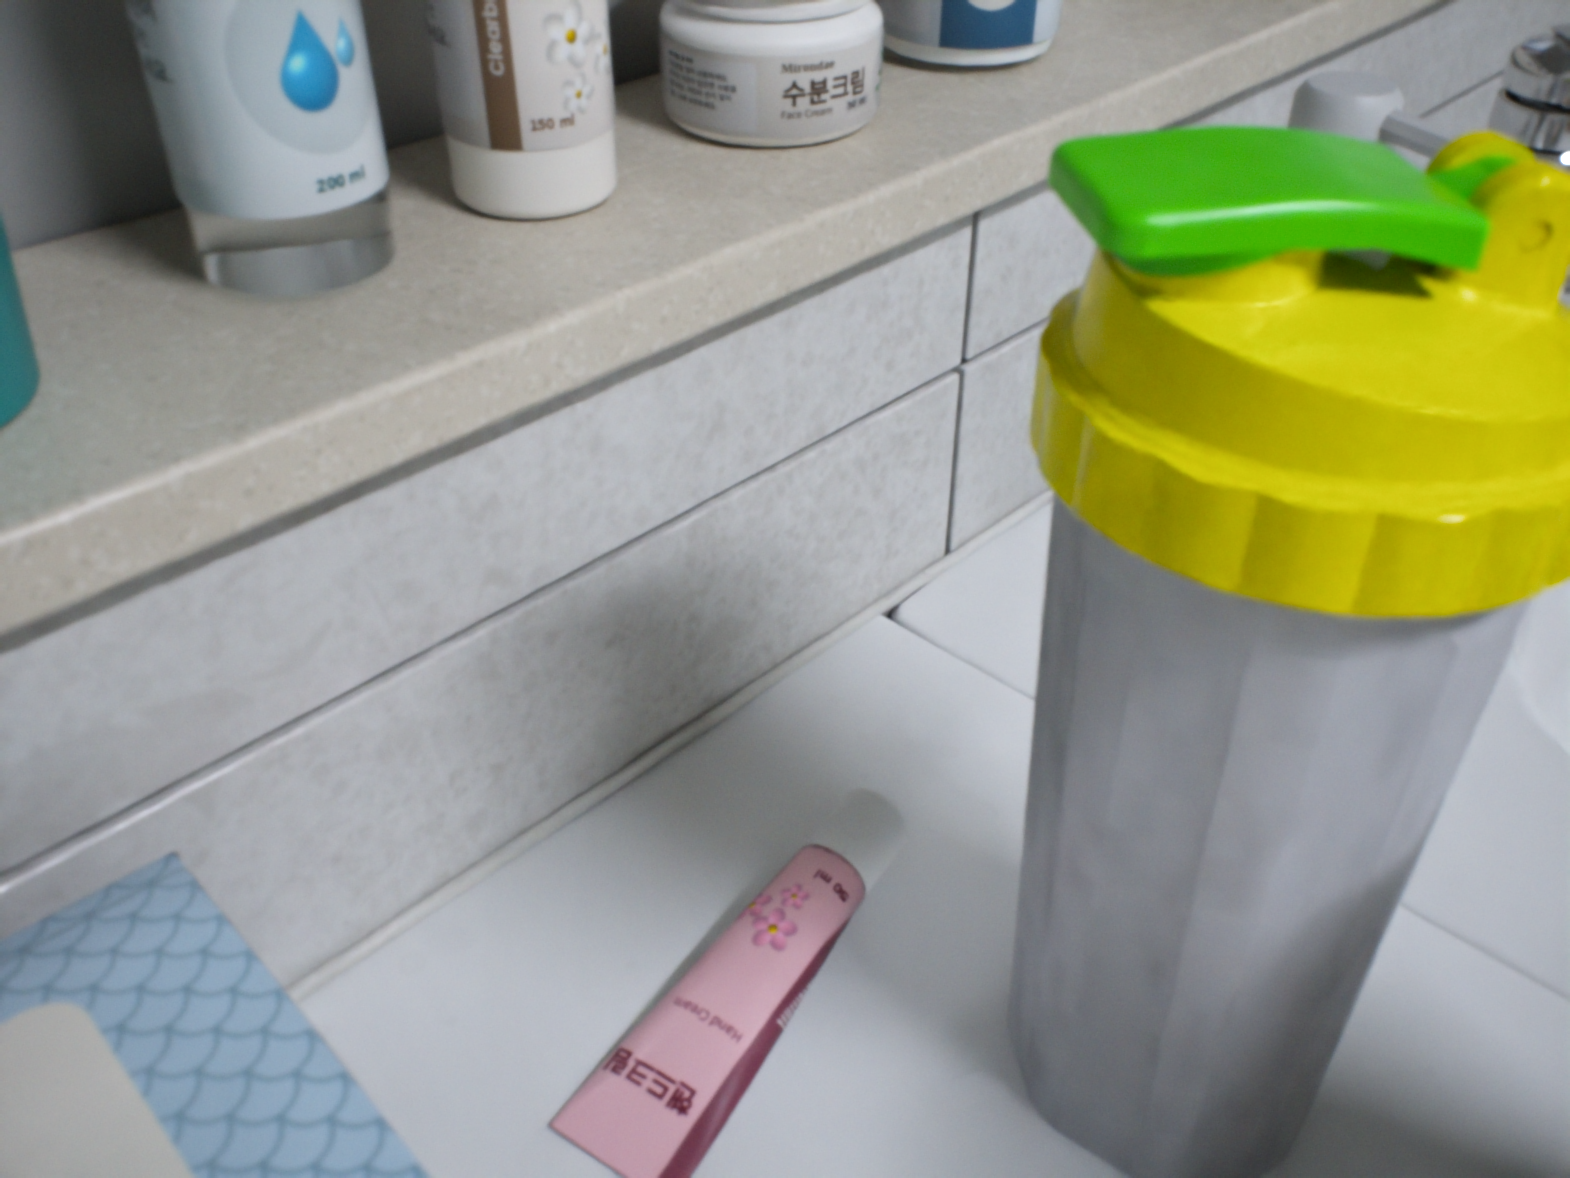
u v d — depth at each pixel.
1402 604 0.216
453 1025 0.361
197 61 0.294
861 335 0.430
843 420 0.442
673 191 0.388
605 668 0.406
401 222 0.368
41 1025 0.256
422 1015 0.364
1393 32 0.619
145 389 0.295
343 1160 0.235
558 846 0.411
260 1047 0.253
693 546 0.413
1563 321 0.237
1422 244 0.216
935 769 0.437
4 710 0.279
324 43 0.301
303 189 0.312
